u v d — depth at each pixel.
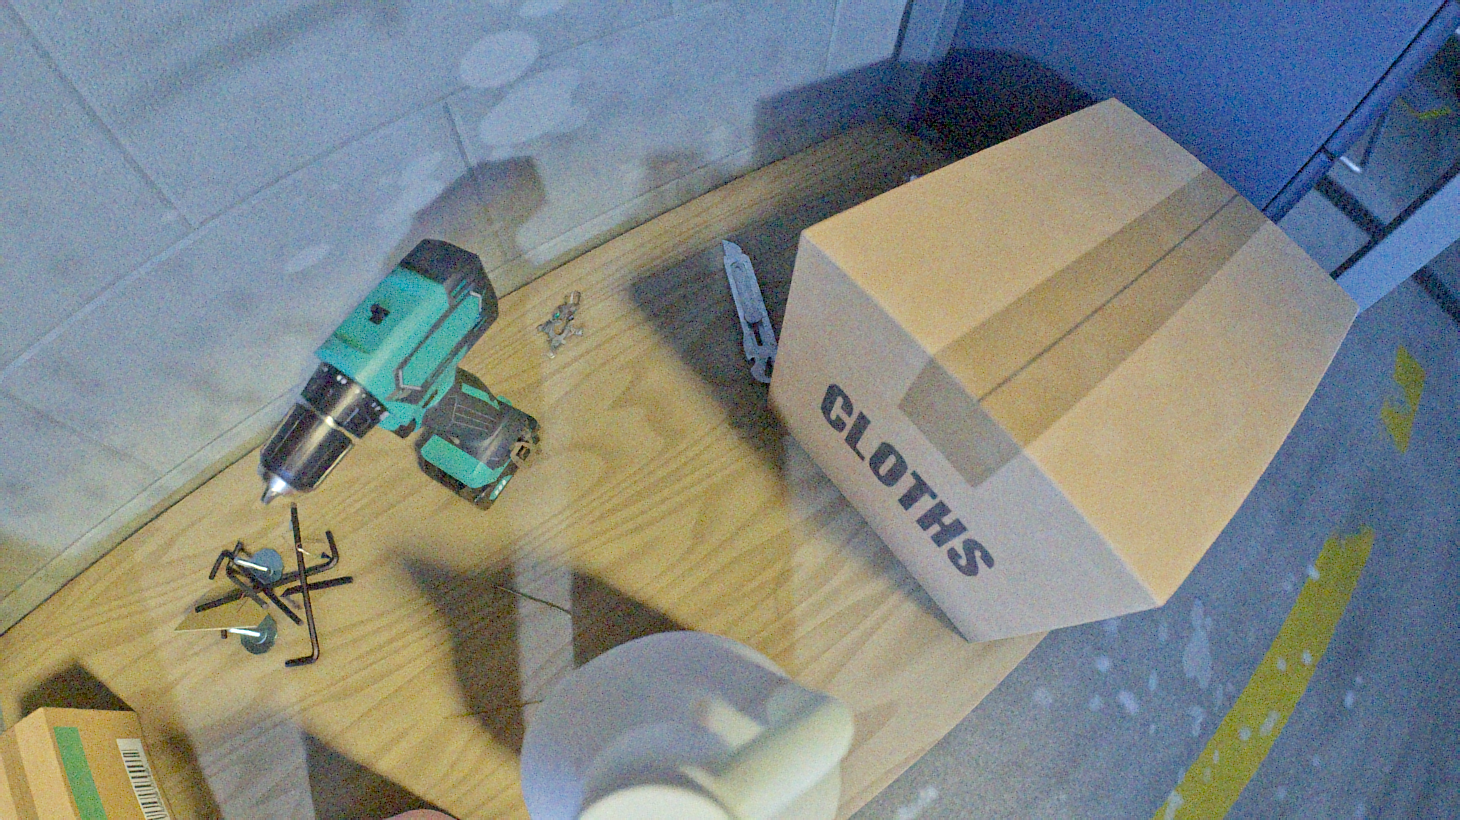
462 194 0.468
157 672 0.369
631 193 0.604
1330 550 0.649
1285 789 0.499
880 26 0.613
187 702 0.361
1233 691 0.565
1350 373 0.802
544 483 0.470
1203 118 0.473
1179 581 0.228
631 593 0.432
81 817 0.236
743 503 0.468
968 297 0.296
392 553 0.436
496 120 0.433
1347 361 0.815
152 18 0.215
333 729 0.368
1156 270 0.315
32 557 0.375
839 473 0.453
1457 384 0.810
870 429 0.370
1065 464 0.253
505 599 0.425
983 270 0.305
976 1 0.592
